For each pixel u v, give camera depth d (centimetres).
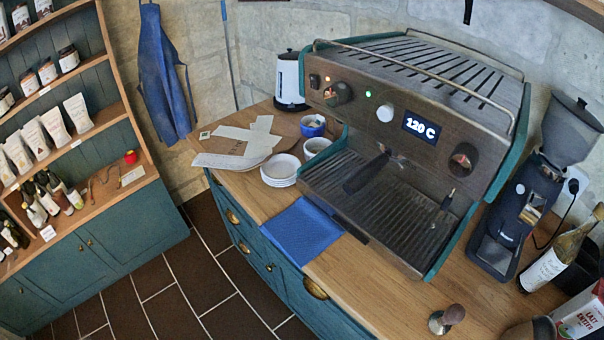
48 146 78.5
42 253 75.6
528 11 33.8
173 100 127.6
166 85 119.0
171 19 108.1
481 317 38.3
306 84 45.9
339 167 62.2
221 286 133.5
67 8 51.0
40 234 79.9
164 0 98.4
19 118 65.7
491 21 43.7
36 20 51.1
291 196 66.5
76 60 68.9
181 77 133.1
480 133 25.0
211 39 132.7
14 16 33.7
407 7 60.5
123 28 91.9
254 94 157.8
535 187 36.7
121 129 119.0
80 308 105.6
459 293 43.6
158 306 119.3
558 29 29.6
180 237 147.9
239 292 131.4
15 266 61.6
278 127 91.1
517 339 27.7
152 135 138.2
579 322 21.5
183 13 110.7
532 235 51.0
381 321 41.5
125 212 111.0
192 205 179.8
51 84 61.9
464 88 25.5
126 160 116.8
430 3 54.0
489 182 26.6
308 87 45.9
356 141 65.5
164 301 122.4
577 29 25.0
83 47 79.5
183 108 134.5
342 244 55.4
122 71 104.3
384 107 34.4
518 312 36.6
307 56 41.8
